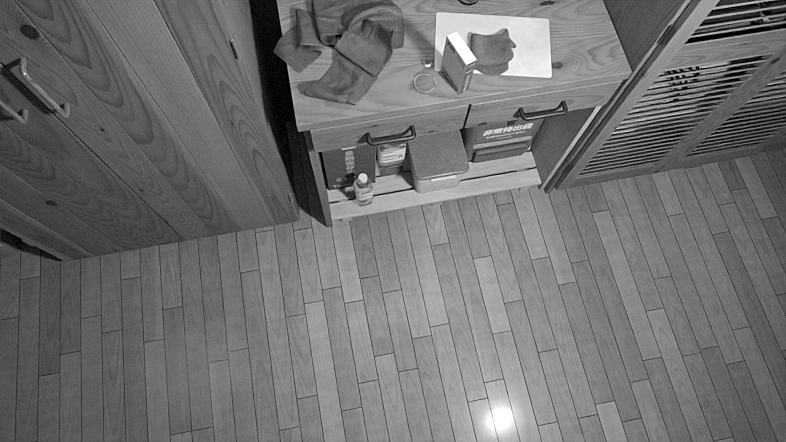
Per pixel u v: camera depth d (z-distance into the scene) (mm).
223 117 1385
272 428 1916
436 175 2008
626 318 2072
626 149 1915
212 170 1628
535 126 2044
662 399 1974
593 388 1982
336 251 2141
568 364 2010
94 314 2041
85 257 2059
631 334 2052
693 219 2215
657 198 2244
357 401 1952
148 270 2102
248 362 1991
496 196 2234
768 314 2087
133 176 1572
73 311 2043
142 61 1141
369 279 2105
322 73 1451
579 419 1945
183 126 1388
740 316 2083
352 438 1910
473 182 2196
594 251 2161
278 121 1943
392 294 2087
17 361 1979
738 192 2260
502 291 2099
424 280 2108
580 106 1592
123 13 1014
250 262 2120
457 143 2055
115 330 2022
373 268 2121
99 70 1142
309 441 1904
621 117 1658
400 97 1430
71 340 2007
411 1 1538
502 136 2068
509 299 2089
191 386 1959
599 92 1537
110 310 2047
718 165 2302
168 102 1286
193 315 2046
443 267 2127
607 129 1719
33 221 1710
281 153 1829
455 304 2078
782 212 2233
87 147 1397
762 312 2089
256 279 2097
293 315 2053
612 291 2107
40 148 1358
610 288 2111
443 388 1974
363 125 1456
